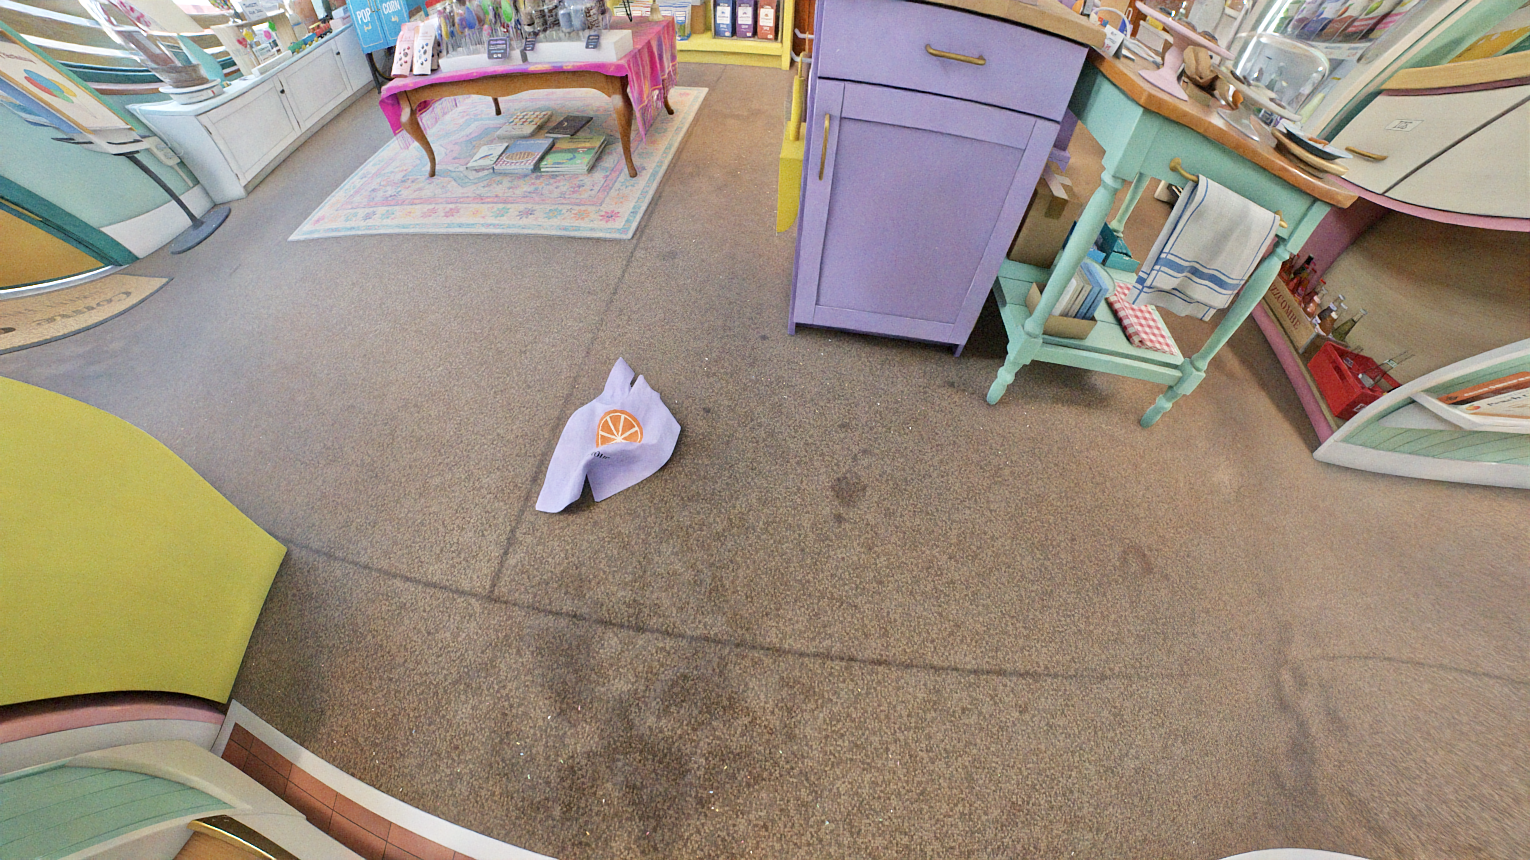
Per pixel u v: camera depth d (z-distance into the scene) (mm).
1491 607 863
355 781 652
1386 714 706
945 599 907
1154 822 657
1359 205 1200
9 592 435
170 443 1011
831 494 1034
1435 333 1088
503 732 738
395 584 867
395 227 1620
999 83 751
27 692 451
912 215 981
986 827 683
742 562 938
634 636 847
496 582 887
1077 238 817
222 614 679
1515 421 778
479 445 1069
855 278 1128
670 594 895
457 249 1531
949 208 955
